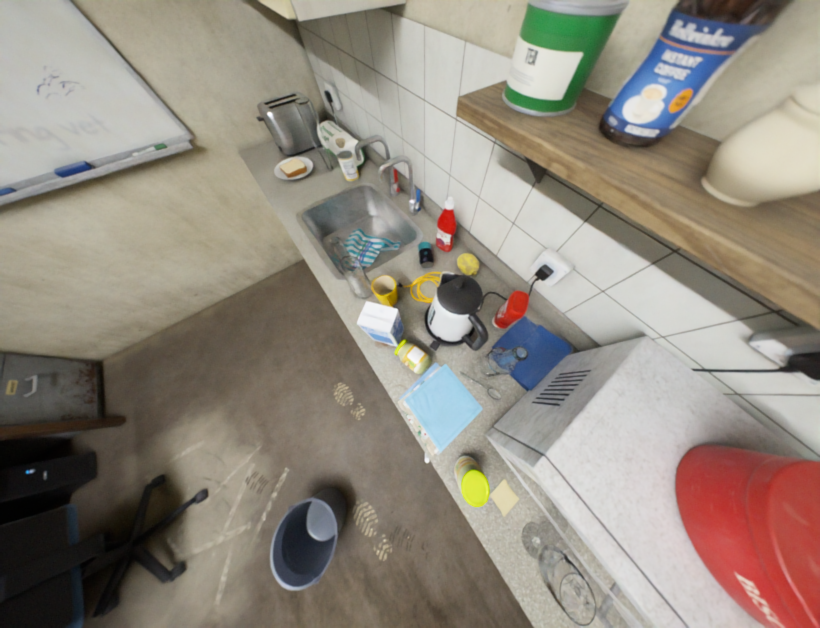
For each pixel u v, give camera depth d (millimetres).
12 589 600
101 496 1147
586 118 274
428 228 860
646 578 251
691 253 199
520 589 415
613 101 236
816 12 182
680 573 245
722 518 231
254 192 1295
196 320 1620
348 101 934
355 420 1319
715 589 239
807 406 317
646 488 280
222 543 1067
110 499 1142
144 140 903
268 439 1271
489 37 384
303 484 1175
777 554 193
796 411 330
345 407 1352
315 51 920
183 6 752
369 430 1295
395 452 1245
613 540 258
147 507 1074
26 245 924
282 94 1061
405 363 568
